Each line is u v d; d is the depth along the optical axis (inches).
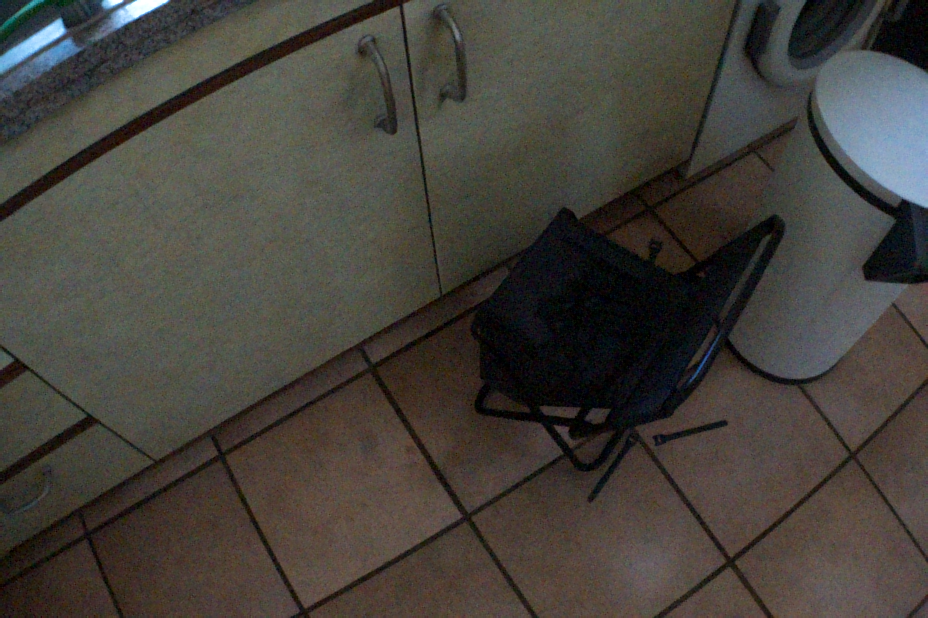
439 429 50.42
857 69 34.56
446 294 50.19
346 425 50.63
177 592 44.84
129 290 31.02
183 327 35.76
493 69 34.05
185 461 49.38
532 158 42.65
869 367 51.68
